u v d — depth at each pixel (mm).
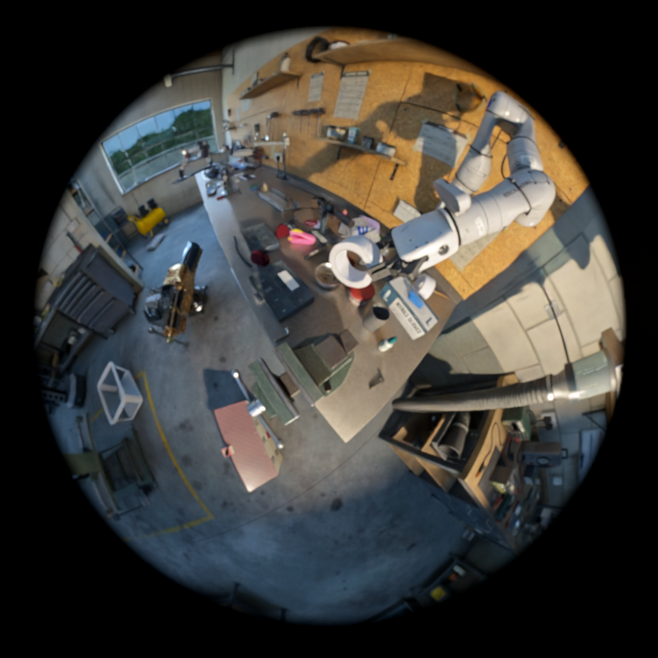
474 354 689
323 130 543
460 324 703
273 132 726
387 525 696
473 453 366
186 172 1570
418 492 868
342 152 598
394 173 506
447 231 164
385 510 780
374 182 616
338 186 799
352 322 497
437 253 189
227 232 609
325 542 584
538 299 291
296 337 444
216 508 577
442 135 240
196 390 1000
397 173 498
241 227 637
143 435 645
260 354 1253
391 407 1233
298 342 438
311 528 652
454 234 160
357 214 859
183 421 854
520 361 435
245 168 1262
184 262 1088
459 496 441
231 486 721
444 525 629
